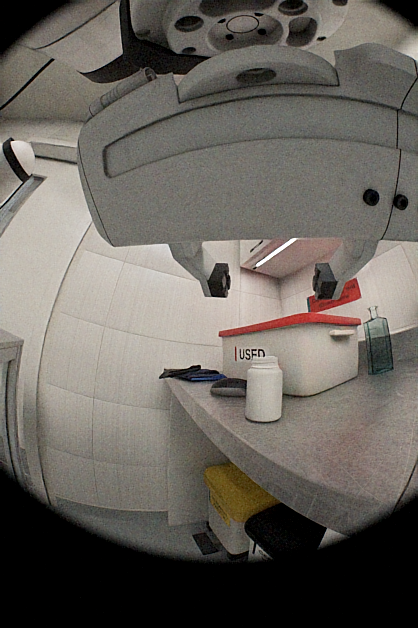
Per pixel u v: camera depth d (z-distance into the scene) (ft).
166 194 0.206
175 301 2.371
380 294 1.556
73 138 2.647
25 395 0.748
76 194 2.678
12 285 1.452
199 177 0.185
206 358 2.182
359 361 1.475
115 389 1.464
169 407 1.638
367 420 0.295
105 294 1.940
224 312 2.642
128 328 1.905
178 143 0.171
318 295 0.288
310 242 2.323
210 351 2.256
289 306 3.026
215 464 1.291
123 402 1.424
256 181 0.175
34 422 0.627
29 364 0.980
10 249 1.580
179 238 0.245
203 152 0.167
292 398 0.761
